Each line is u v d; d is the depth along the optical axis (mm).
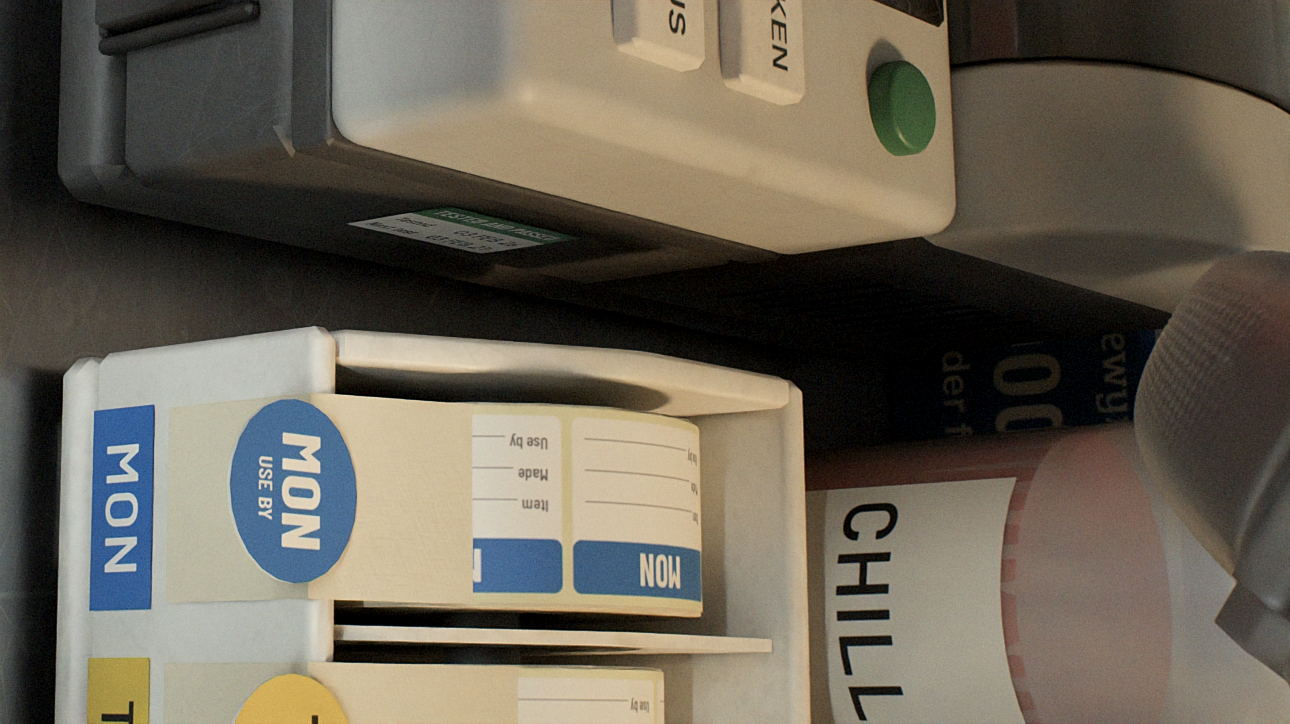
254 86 355
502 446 353
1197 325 180
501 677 351
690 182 365
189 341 410
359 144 346
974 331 497
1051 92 404
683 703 399
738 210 385
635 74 340
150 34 367
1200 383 175
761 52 357
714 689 395
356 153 350
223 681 347
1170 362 181
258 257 425
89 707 365
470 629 352
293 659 339
